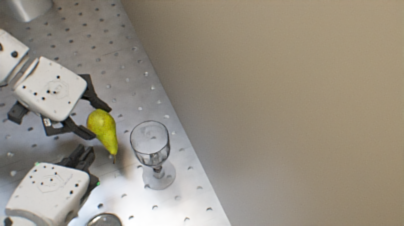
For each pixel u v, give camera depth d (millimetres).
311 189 322
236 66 388
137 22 954
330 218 308
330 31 221
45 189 581
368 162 232
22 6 1042
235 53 377
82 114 892
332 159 271
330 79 238
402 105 188
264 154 402
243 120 428
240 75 386
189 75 609
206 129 631
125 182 788
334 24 215
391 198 223
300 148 314
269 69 316
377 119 209
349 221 280
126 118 883
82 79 720
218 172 663
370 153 226
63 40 1038
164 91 928
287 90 298
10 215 557
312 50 245
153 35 798
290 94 296
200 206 754
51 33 1055
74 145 843
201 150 744
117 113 891
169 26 621
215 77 473
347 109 232
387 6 175
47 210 551
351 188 261
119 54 1004
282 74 297
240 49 361
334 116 248
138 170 803
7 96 928
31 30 1063
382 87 197
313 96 264
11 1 1017
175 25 578
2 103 918
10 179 798
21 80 647
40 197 567
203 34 457
